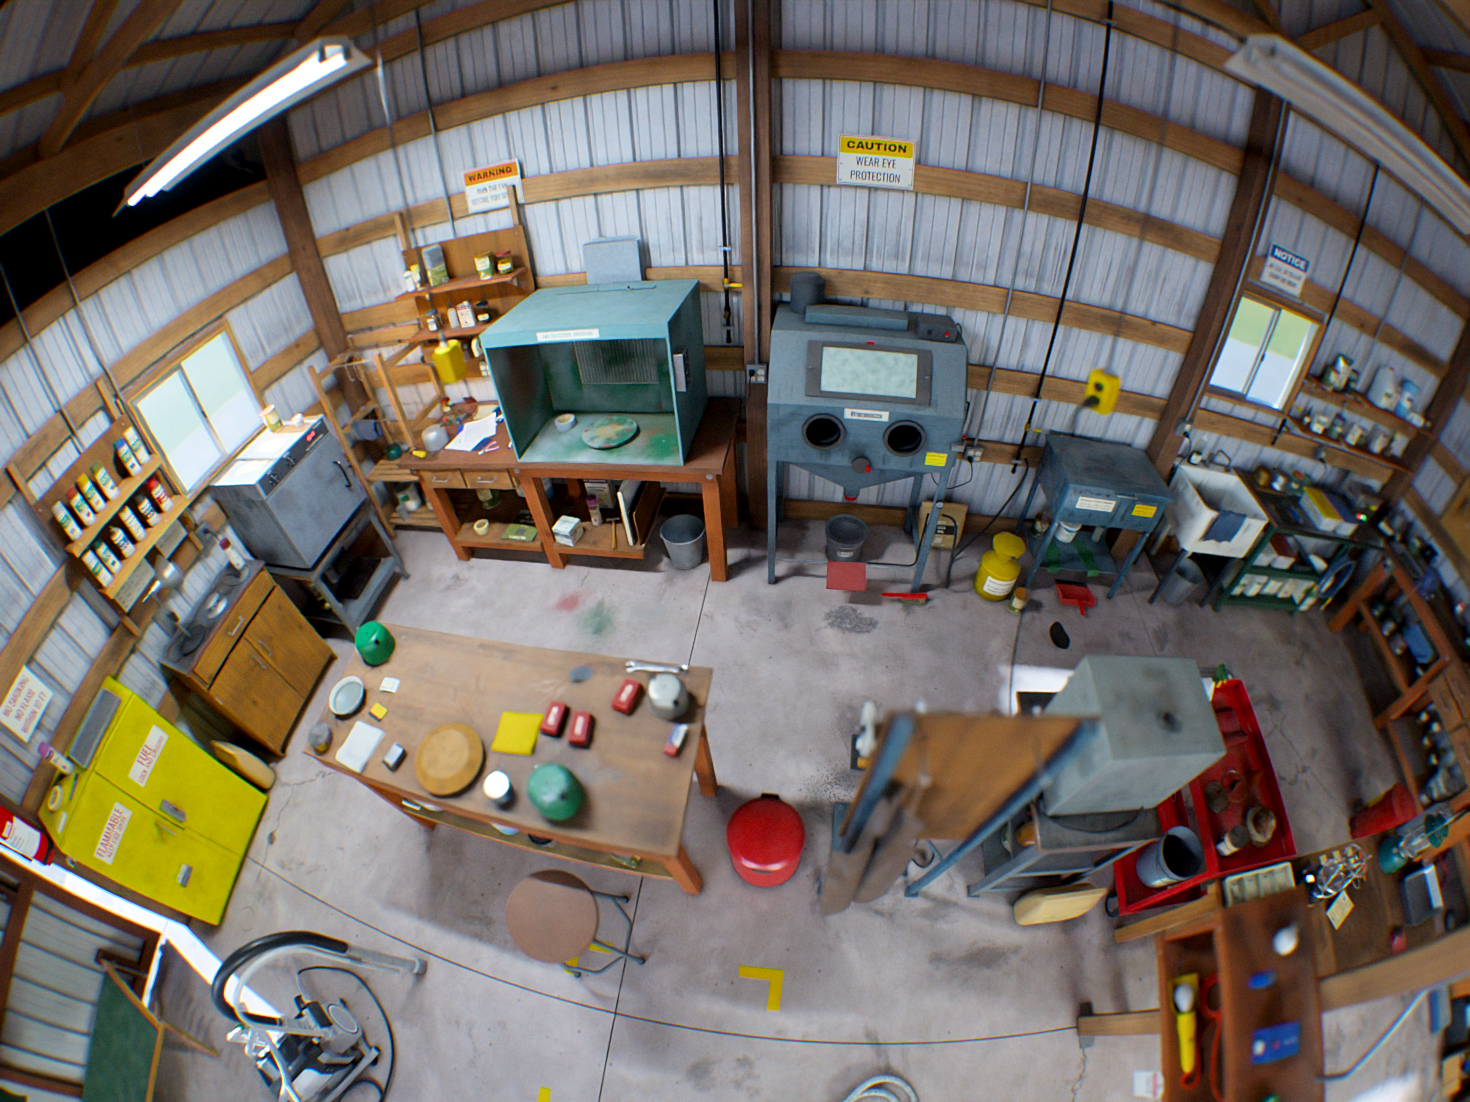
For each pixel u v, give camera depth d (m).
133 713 1.322
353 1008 1.495
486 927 1.888
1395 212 1.216
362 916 1.823
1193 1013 0.774
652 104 1.932
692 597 3.223
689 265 2.569
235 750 2.010
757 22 1.507
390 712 1.663
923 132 1.921
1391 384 1.819
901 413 2.352
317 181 2.083
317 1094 1.080
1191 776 1.244
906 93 1.783
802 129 1.982
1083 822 1.456
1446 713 1.485
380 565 3.178
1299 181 1.436
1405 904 0.838
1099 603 3.111
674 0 1.546
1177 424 2.539
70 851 0.810
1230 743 1.557
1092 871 1.689
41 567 1.016
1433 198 0.467
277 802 2.153
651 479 2.740
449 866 2.068
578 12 1.573
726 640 3.003
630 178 2.189
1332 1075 0.355
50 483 1.043
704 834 2.252
